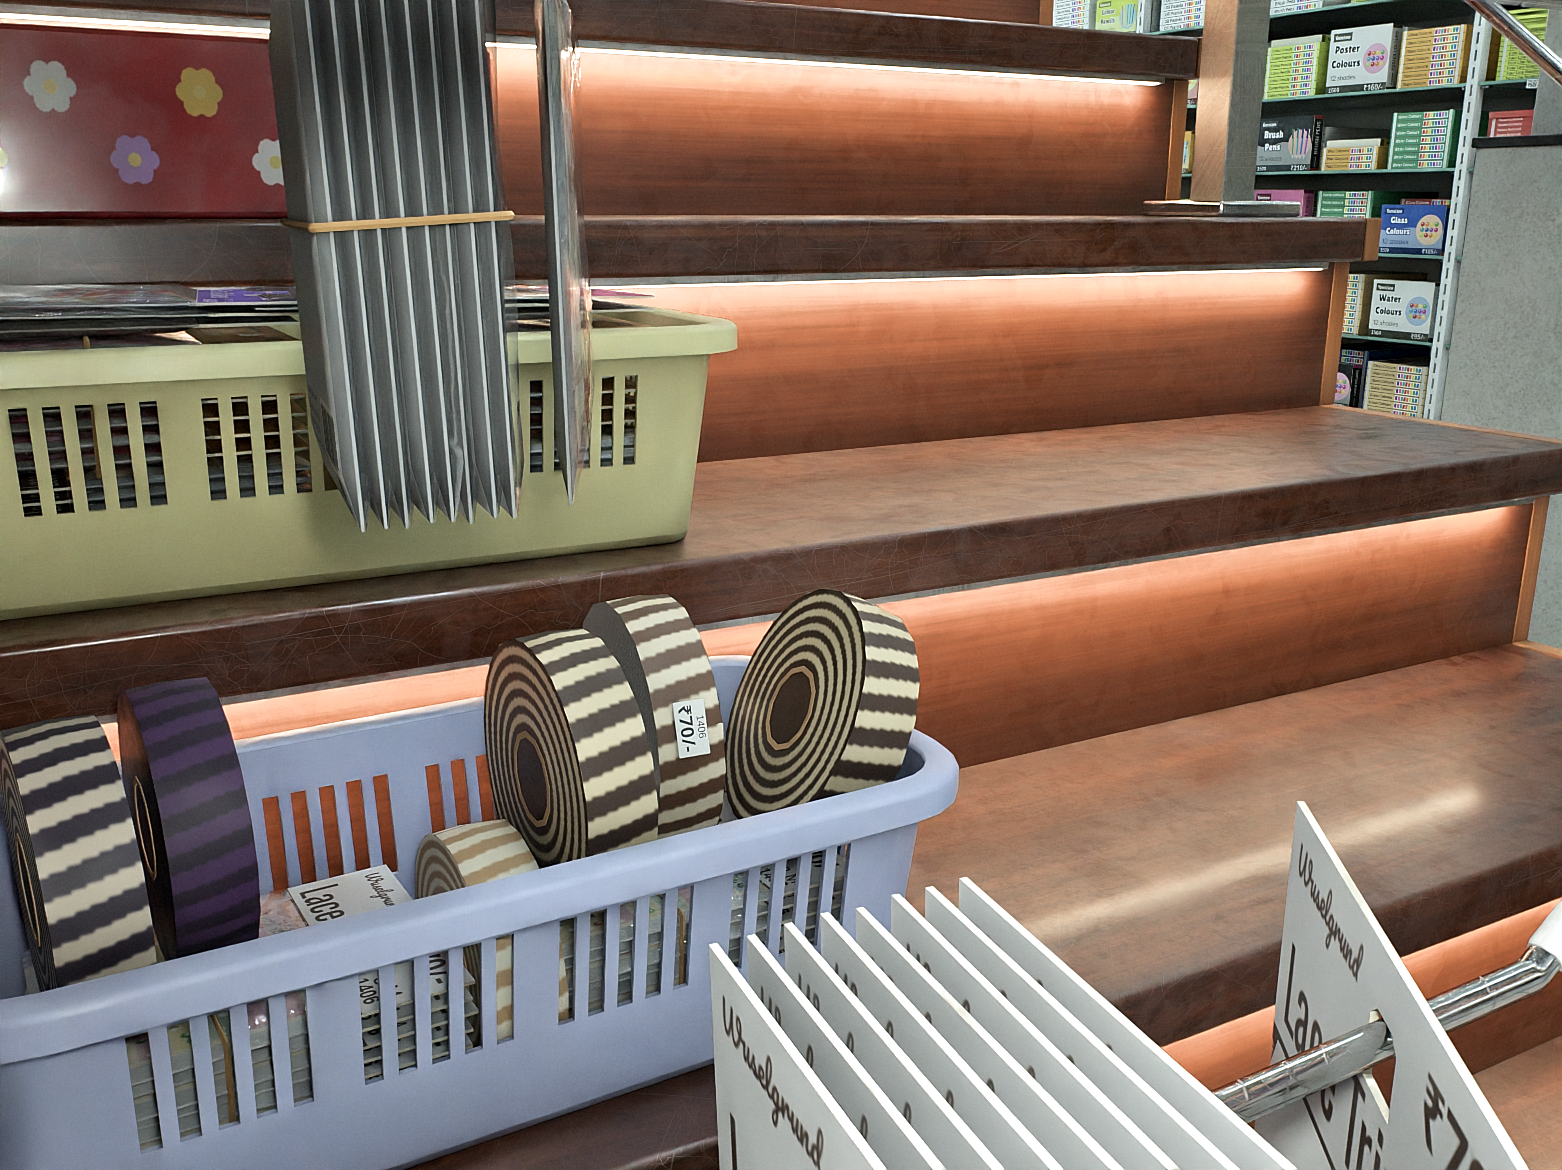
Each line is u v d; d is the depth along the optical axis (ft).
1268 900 2.286
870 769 1.849
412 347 1.125
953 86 4.039
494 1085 1.649
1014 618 2.788
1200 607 3.041
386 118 1.085
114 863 1.394
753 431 3.195
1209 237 3.596
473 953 1.675
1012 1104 0.531
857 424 3.328
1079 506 2.709
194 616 1.964
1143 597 2.949
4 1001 1.306
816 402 3.258
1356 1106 0.640
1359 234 3.861
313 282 1.174
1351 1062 0.584
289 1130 1.521
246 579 2.065
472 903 1.496
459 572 2.204
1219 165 4.008
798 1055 0.541
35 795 1.393
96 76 2.345
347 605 2.033
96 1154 1.410
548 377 2.167
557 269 1.197
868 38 3.762
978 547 2.573
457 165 1.120
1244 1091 0.560
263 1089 1.567
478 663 2.184
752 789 2.005
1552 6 0.583
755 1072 0.586
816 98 3.837
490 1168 1.643
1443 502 3.207
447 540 2.191
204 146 2.452
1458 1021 0.616
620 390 2.233
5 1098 1.350
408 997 1.638
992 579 2.612
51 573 1.934
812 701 1.940
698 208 3.747
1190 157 13.969
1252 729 3.033
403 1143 1.610
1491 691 3.278
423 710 2.059
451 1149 1.654
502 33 3.305
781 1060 0.552
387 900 1.865
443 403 1.147
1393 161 11.946
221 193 2.483
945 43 3.881
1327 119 14.084
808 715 1.937
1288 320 3.946
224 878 1.558
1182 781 2.757
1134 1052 0.548
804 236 3.028
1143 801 2.664
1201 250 3.594
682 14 3.496
